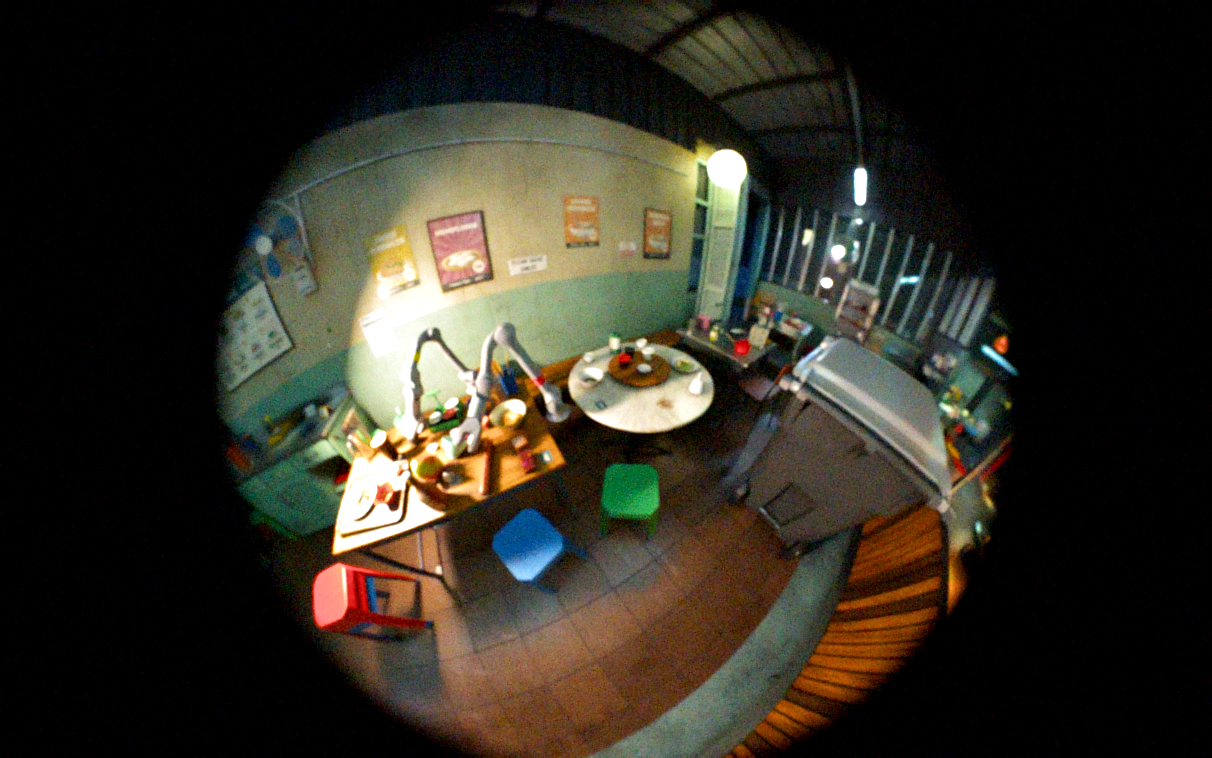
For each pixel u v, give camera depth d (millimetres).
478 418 727
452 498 585
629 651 576
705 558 967
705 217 5477
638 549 1050
